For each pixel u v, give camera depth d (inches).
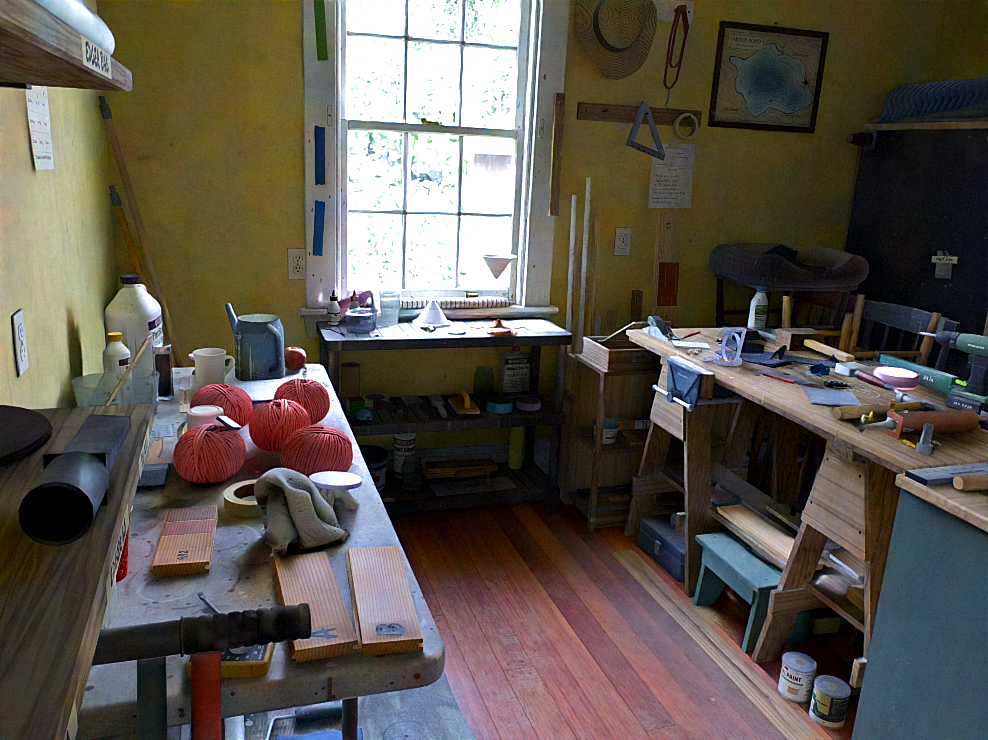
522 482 126.92
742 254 124.42
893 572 65.00
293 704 39.50
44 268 67.70
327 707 78.38
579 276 131.56
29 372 61.46
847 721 82.12
